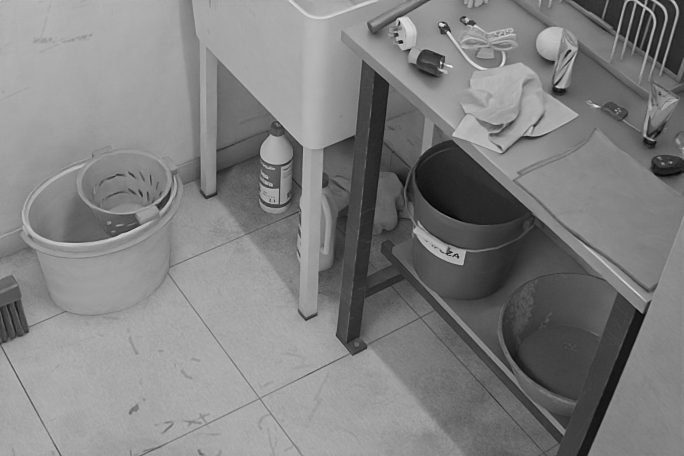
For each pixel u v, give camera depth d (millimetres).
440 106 1770
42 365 2436
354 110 2168
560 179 1627
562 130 1719
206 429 2300
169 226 2539
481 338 2120
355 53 2055
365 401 2348
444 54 1878
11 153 2522
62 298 2524
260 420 2316
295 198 2839
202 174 2806
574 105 1767
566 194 1599
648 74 1825
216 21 2347
